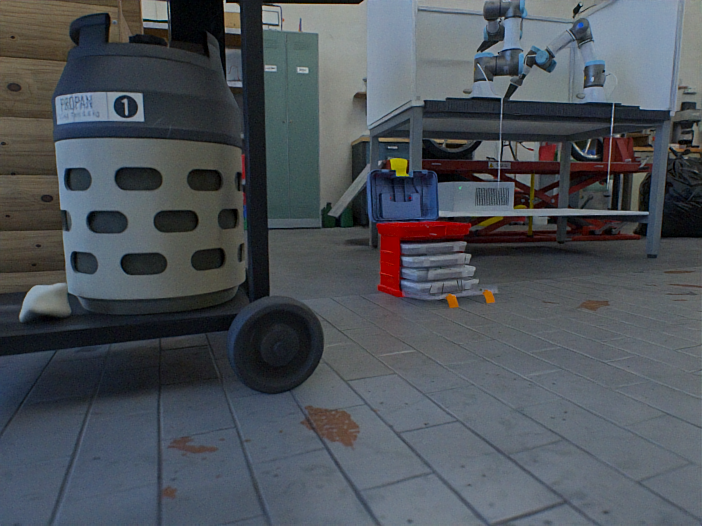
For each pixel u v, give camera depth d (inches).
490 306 55.06
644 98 100.23
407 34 82.49
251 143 29.87
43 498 20.17
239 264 34.40
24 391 31.21
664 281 71.04
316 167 180.07
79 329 27.23
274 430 26.02
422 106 82.89
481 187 101.97
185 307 31.30
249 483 21.24
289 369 31.32
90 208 28.91
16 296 35.97
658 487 20.93
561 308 54.08
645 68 99.75
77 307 32.43
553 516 19.04
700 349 39.65
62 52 46.88
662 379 33.21
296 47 172.75
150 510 19.41
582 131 115.59
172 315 30.29
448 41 114.59
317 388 31.68
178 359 37.31
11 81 45.96
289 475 21.84
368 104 110.97
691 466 22.53
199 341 41.91
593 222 137.63
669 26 93.78
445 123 102.66
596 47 113.57
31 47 46.03
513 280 71.84
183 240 30.06
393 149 186.74
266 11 176.37
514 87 104.42
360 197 189.01
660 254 103.40
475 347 40.23
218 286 32.18
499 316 50.52
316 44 174.12
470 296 60.53
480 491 20.64
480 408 28.69
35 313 28.04
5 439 25.07
